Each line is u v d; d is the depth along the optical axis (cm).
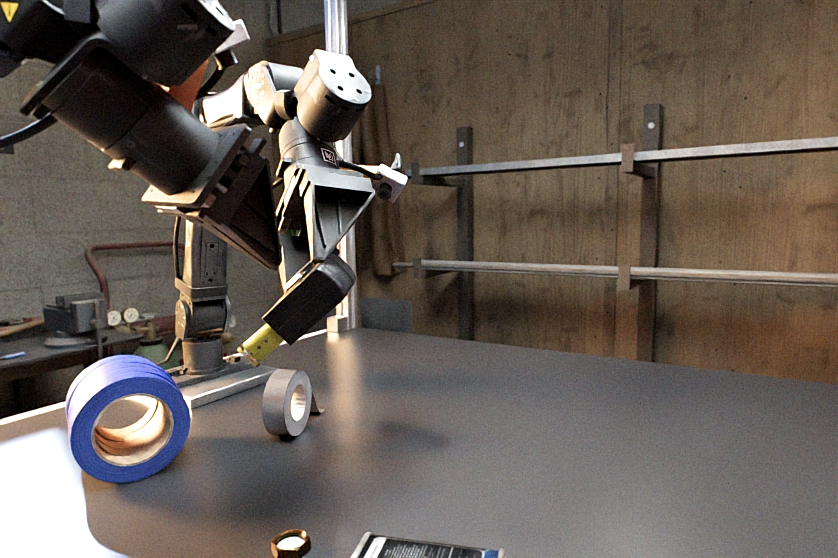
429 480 58.9
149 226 232.2
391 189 63.3
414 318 249.1
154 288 235.6
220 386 87.9
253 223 45.8
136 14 32.6
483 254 226.2
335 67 54.8
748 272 148.1
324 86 52.5
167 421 63.1
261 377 94.0
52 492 58.0
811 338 167.9
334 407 82.1
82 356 150.8
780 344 172.5
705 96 175.9
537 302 215.6
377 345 121.0
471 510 52.8
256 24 274.8
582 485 57.2
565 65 199.1
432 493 56.2
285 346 121.8
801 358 169.9
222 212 41.4
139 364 65.1
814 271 165.5
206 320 89.6
